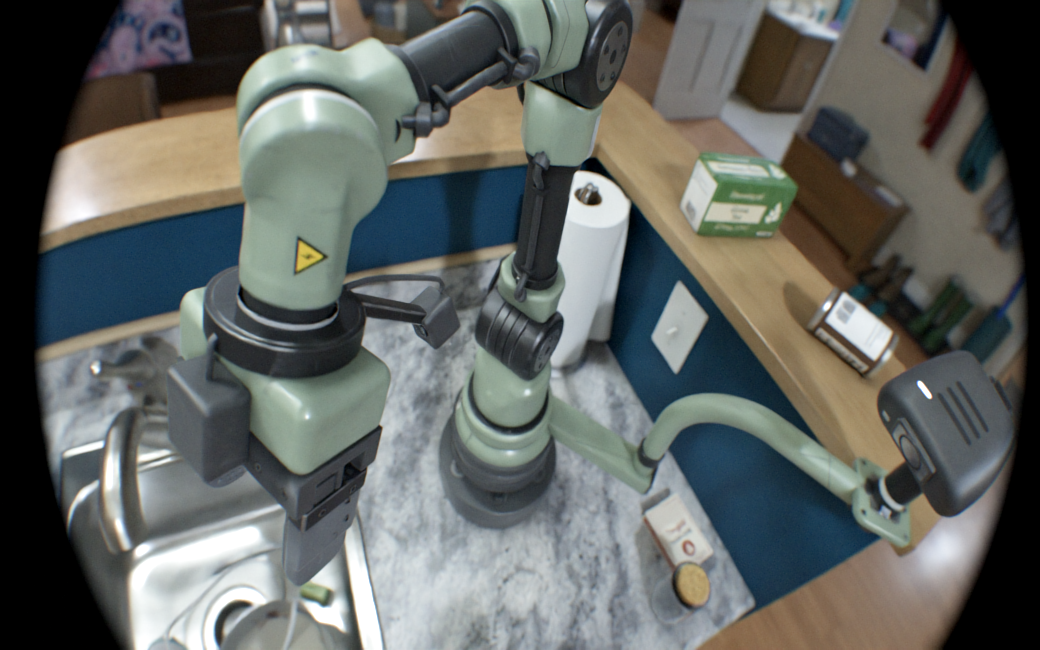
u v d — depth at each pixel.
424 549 0.586
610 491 0.680
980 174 2.138
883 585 1.567
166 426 0.523
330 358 0.179
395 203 0.667
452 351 0.795
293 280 0.166
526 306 0.422
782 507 0.539
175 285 0.586
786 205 0.581
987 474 0.220
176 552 0.653
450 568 0.577
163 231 0.531
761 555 0.584
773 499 0.552
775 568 0.563
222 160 0.532
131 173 0.492
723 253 0.575
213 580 0.642
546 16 0.219
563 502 0.658
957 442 0.235
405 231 0.708
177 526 0.661
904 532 0.339
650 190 0.642
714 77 3.802
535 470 0.581
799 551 0.522
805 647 1.401
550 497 0.659
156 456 0.577
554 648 0.537
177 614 0.602
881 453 0.413
